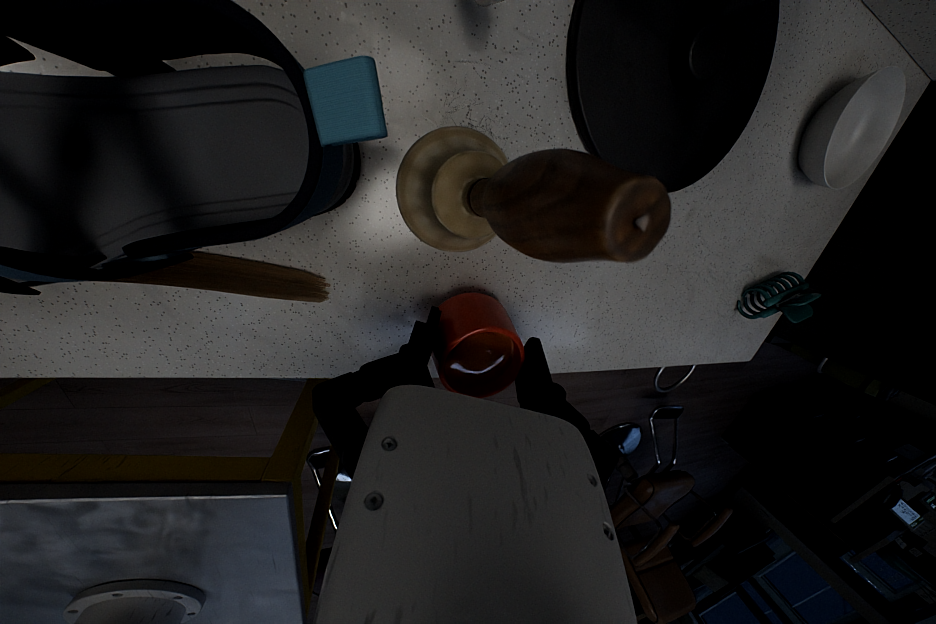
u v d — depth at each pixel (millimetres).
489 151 154
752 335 351
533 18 141
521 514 78
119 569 228
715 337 327
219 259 153
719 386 2032
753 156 219
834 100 194
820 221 282
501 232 63
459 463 86
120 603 231
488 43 142
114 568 226
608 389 1630
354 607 52
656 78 157
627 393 1706
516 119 164
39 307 141
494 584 61
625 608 68
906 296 248
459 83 148
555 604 62
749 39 160
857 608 2586
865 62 203
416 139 156
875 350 267
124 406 939
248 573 280
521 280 217
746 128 205
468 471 84
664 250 241
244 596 302
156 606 243
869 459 1643
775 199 248
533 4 138
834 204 276
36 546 192
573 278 229
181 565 247
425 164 145
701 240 247
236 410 1071
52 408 871
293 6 116
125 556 222
